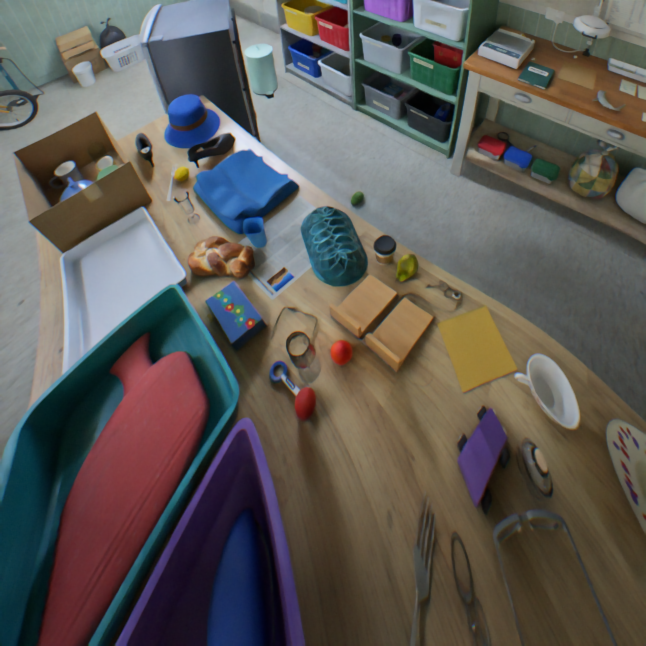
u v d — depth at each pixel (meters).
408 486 0.592
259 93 3.180
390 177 2.355
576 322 1.401
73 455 0.656
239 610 0.524
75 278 0.895
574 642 0.542
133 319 0.734
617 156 2.008
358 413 0.653
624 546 0.585
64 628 0.547
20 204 2.023
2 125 2.605
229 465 0.580
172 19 1.883
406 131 2.659
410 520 0.574
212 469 0.553
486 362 0.716
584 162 1.829
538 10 2.088
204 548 0.572
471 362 0.717
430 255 1.816
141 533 0.567
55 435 0.666
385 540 0.564
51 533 0.612
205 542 0.573
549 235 1.826
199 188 1.201
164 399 0.653
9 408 1.302
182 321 0.803
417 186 2.275
